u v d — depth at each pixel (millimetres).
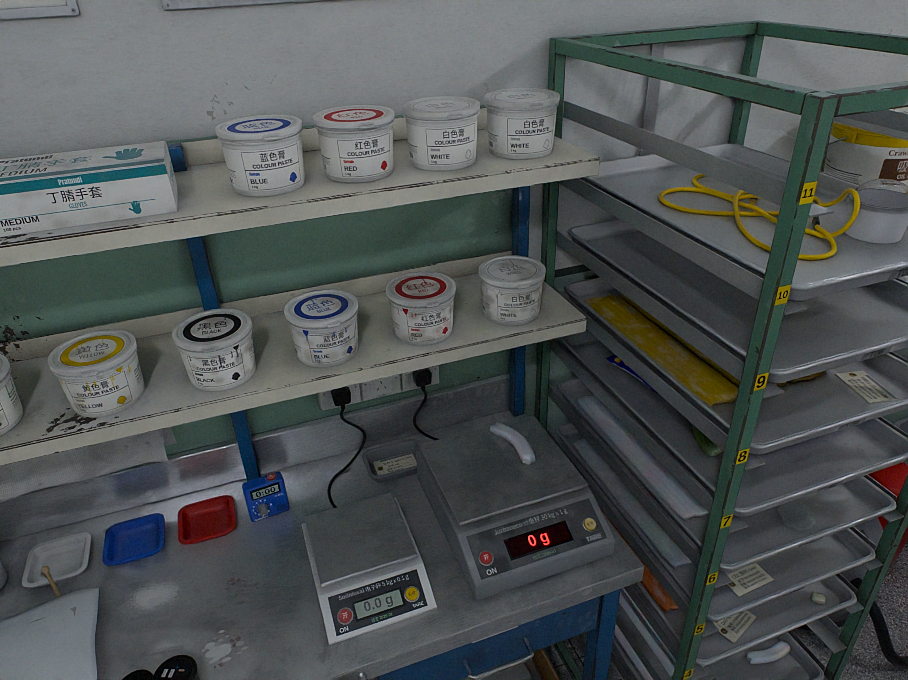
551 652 1986
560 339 1607
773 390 946
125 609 1169
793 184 780
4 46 966
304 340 1083
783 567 1329
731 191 1274
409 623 1126
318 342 1079
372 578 1158
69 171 853
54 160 902
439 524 1316
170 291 1216
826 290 891
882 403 1125
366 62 1152
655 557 1365
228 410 1054
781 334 1072
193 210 916
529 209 1348
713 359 1020
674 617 1391
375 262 1334
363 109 1028
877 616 1831
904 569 2201
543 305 1274
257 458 1434
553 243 1431
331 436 1476
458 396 1550
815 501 1299
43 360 1159
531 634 1227
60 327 1178
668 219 1082
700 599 1144
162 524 1311
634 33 1269
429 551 1258
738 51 1404
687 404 1106
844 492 1317
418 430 1501
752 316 1125
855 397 1142
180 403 1035
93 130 1056
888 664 1919
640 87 1362
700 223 1138
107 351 1005
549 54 1250
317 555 1183
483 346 1174
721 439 1041
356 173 986
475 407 1585
